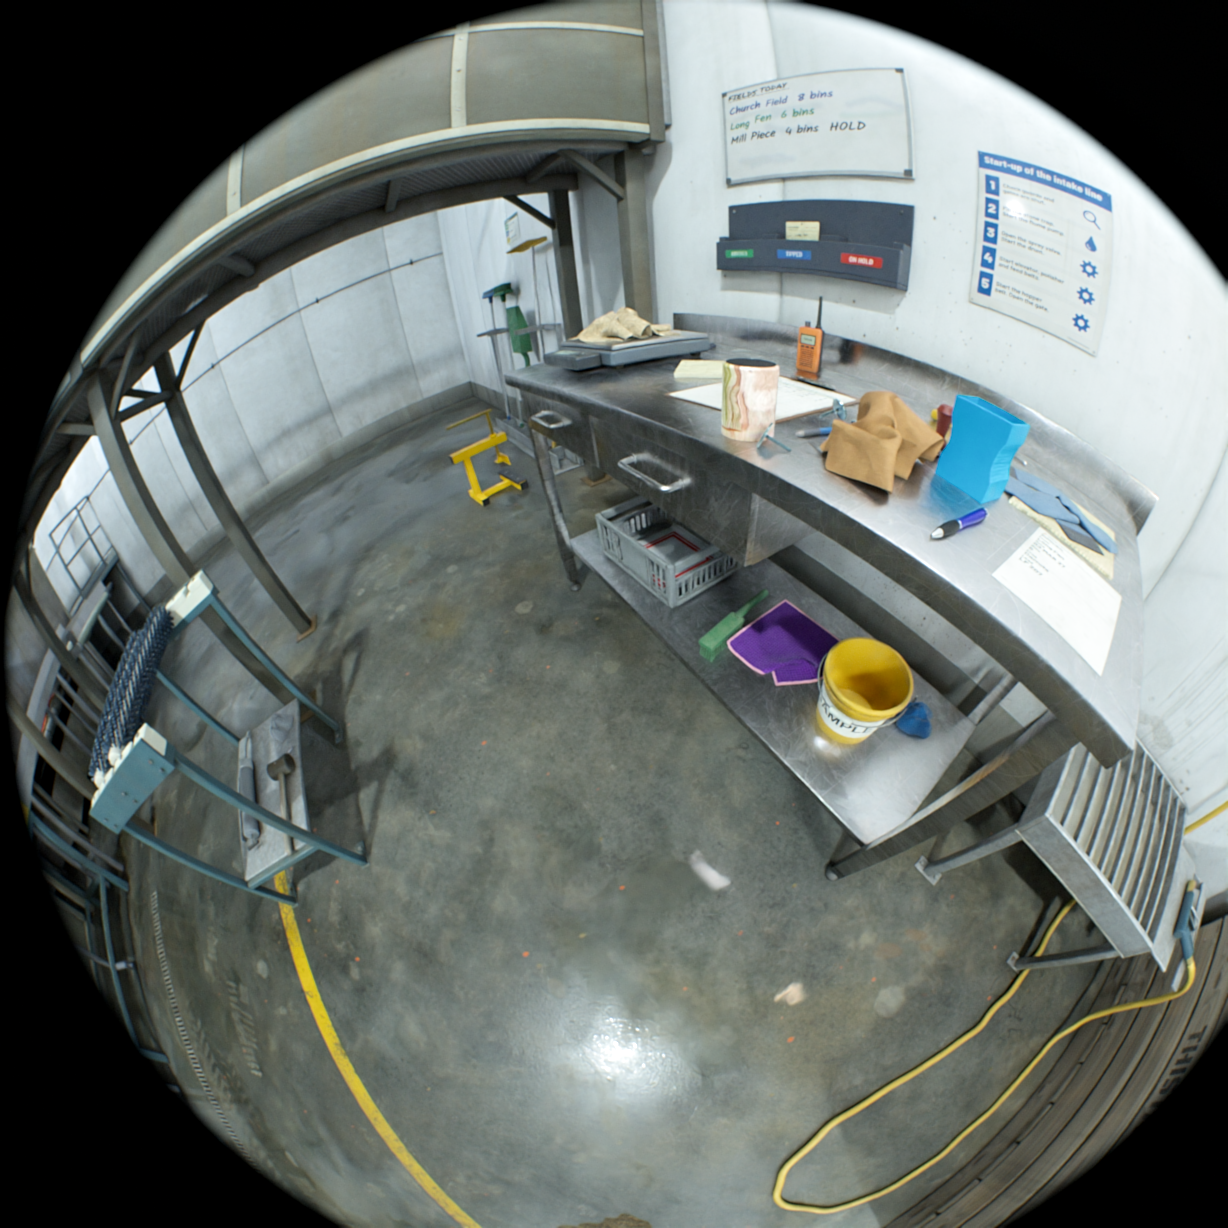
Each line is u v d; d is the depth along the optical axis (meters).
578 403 0.691
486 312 2.538
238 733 1.193
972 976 0.655
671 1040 0.667
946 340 0.576
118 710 0.264
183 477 1.998
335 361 2.771
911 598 1.074
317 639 1.553
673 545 1.414
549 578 1.695
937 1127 0.349
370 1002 0.638
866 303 0.662
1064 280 0.254
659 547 1.409
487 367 3.259
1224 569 0.226
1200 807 0.328
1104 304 0.215
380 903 0.849
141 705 0.361
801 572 1.433
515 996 0.729
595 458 0.812
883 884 0.881
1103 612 0.271
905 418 0.374
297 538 2.329
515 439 2.849
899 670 0.853
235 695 1.338
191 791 0.954
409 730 1.234
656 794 1.095
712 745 1.184
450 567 1.806
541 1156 0.399
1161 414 0.246
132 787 0.242
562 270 1.261
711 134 0.478
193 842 0.797
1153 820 0.397
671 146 0.580
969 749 1.098
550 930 0.853
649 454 0.635
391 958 0.746
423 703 1.306
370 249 2.016
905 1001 0.660
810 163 0.423
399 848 0.968
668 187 0.740
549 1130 0.467
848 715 0.822
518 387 0.910
